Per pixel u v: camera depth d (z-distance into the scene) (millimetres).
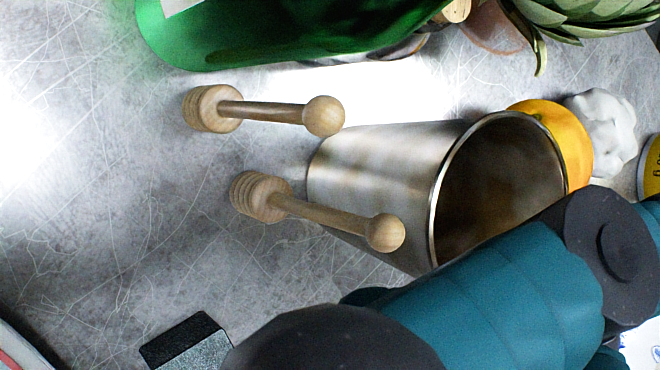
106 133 238
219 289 273
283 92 279
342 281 309
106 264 244
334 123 166
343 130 289
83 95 231
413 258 217
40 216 227
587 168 304
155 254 255
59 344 236
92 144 236
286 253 290
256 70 271
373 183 235
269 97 276
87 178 236
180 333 254
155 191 252
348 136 275
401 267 236
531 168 244
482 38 341
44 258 229
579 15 243
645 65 444
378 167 236
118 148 242
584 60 397
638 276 60
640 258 61
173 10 191
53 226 230
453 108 335
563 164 233
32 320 228
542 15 249
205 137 262
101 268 243
